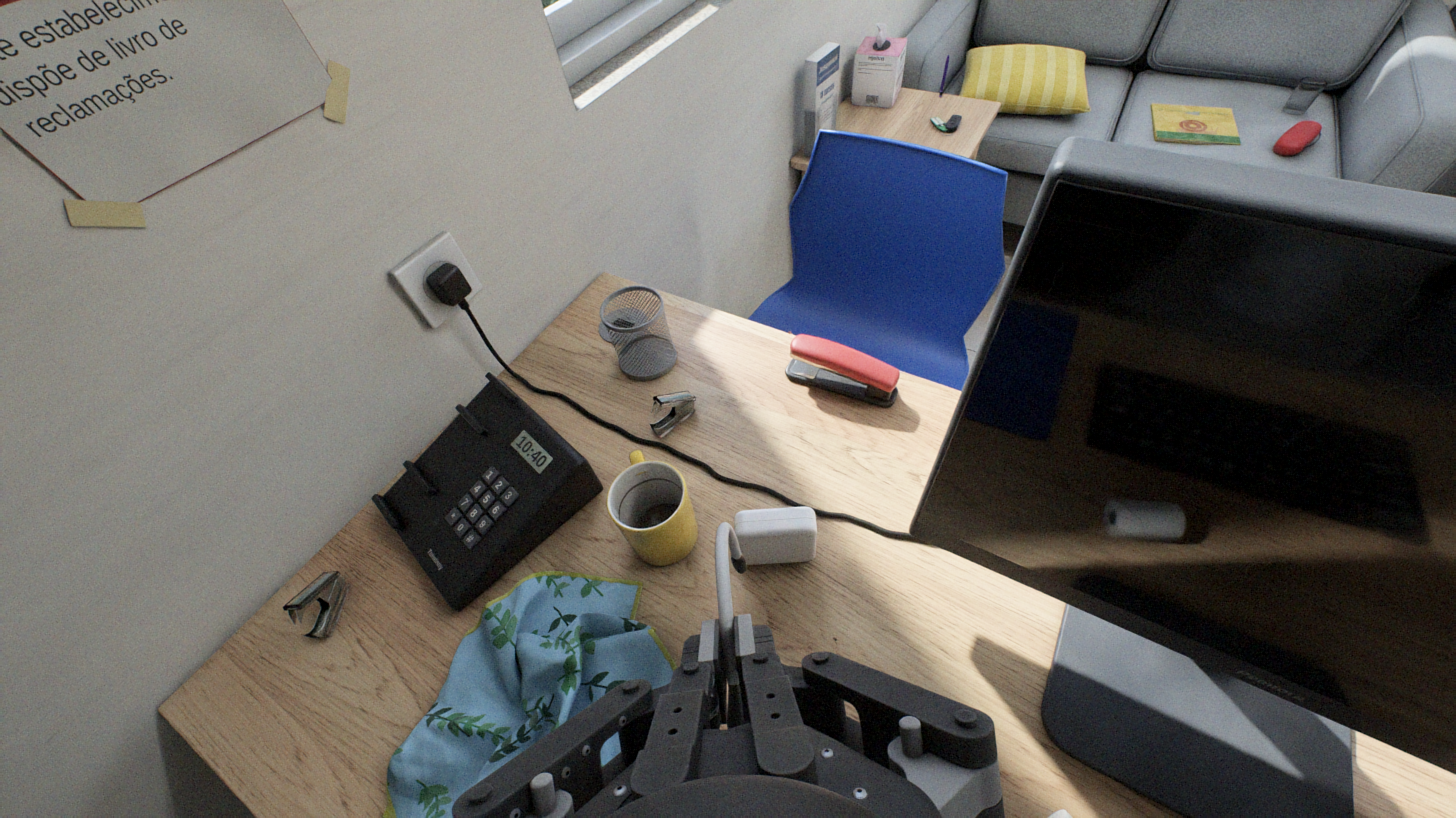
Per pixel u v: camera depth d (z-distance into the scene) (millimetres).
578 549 607
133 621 511
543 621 562
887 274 1080
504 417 638
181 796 609
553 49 677
